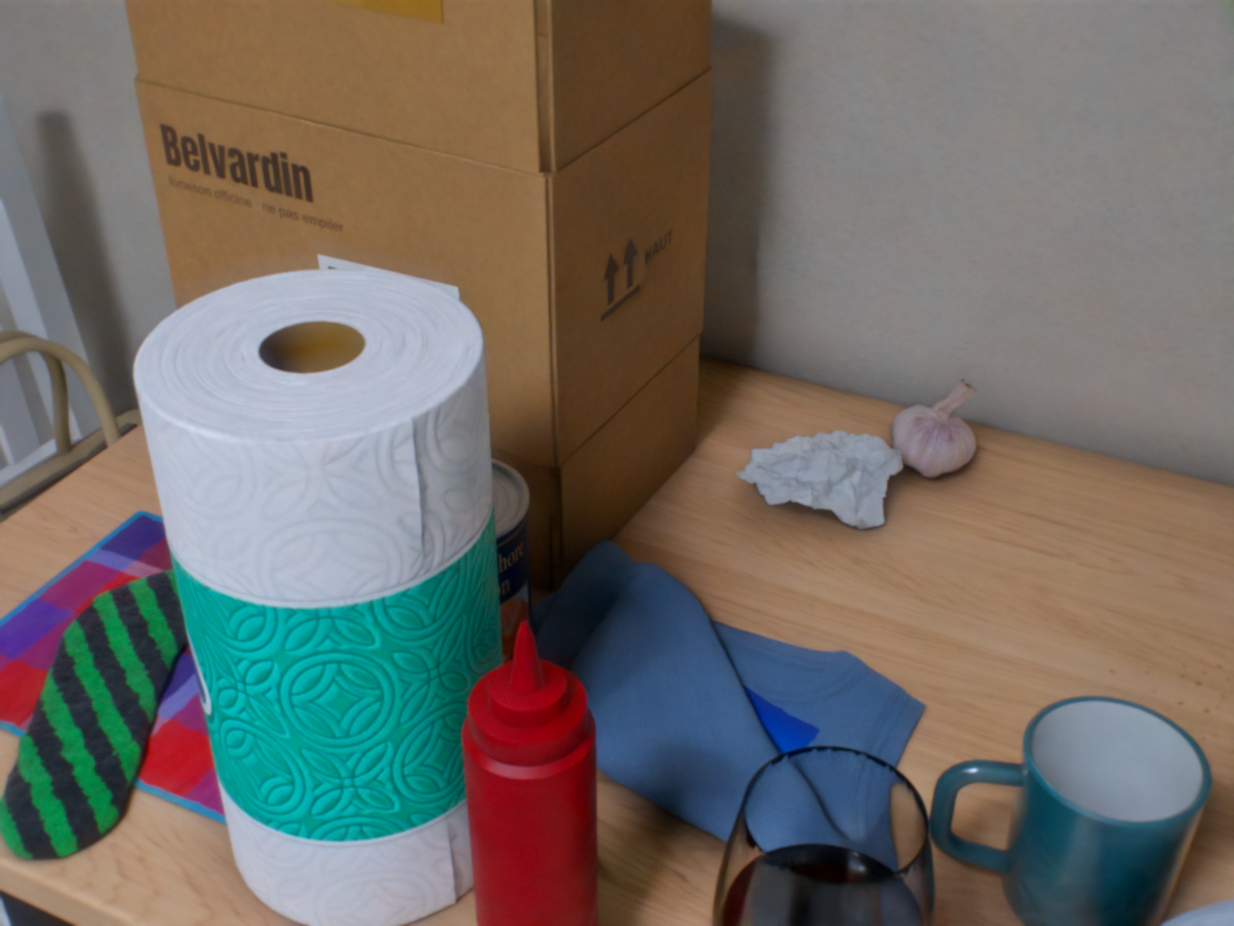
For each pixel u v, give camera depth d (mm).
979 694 854
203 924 724
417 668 640
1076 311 1014
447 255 833
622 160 836
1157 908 692
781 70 1022
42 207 1441
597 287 853
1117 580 938
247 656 627
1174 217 952
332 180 848
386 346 618
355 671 626
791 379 1137
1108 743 726
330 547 589
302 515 579
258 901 735
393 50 781
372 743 651
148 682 848
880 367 1106
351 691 632
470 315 640
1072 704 713
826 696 849
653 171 874
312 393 589
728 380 1136
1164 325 991
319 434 564
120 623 890
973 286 1039
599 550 907
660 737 798
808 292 1102
